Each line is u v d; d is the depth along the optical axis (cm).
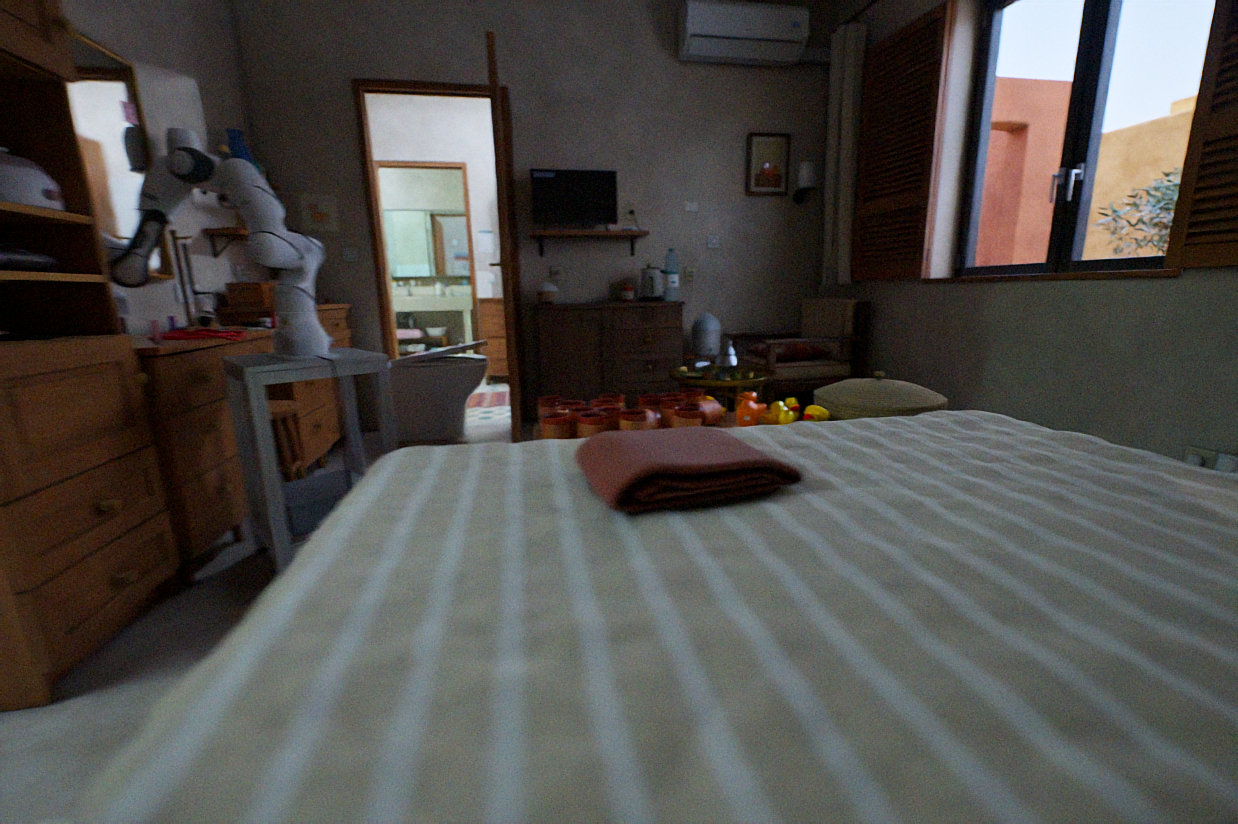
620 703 46.8
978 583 65.1
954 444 122.4
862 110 336.6
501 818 37.0
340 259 333.8
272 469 155.1
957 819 36.1
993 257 415.0
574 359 333.6
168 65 240.5
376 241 335.5
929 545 74.2
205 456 174.1
